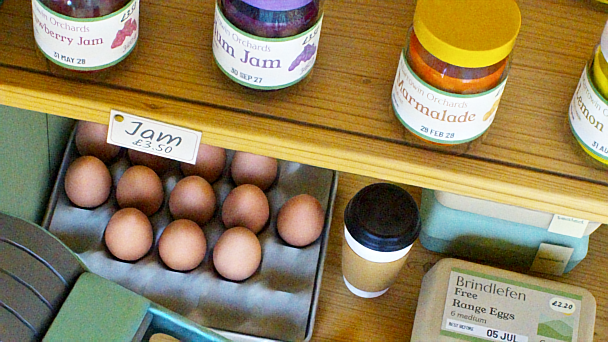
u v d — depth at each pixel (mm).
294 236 1293
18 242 738
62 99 965
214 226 1302
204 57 994
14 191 1176
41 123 1229
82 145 1323
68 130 1362
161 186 1300
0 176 1113
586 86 935
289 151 969
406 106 943
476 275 1244
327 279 1311
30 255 737
